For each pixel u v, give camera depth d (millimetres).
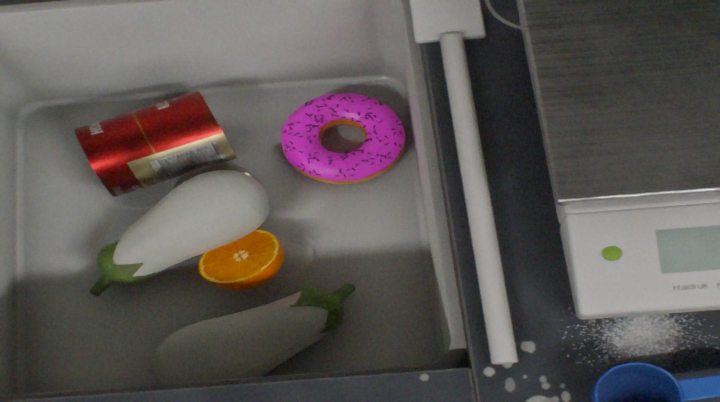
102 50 982
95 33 946
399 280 1007
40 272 1027
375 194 1039
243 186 963
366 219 1030
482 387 741
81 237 1037
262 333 931
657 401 730
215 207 952
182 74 1048
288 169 1052
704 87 741
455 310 791
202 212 953
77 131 998
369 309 999
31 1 896
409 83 963
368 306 1000
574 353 747
